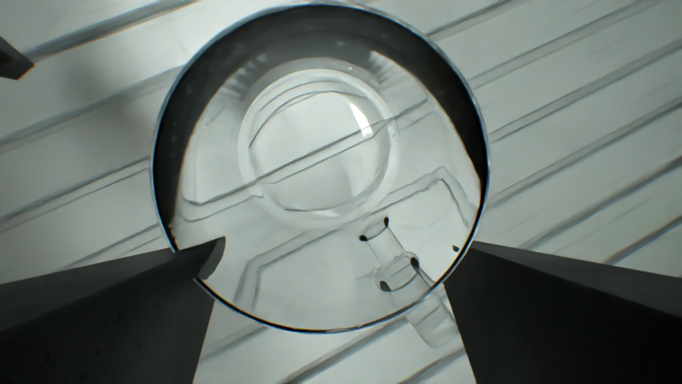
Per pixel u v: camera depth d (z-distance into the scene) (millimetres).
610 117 344
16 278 262
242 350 286
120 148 274
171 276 82
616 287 55
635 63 364
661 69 354
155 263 77
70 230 268
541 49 347
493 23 326
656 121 352
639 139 348
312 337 295
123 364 62
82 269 71
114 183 273
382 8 310
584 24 341
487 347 90
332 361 301
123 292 62
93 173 271
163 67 280
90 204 270
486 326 90
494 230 322
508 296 79
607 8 346
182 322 88
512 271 78
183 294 89
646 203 348
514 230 325
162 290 77
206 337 282
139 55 278
